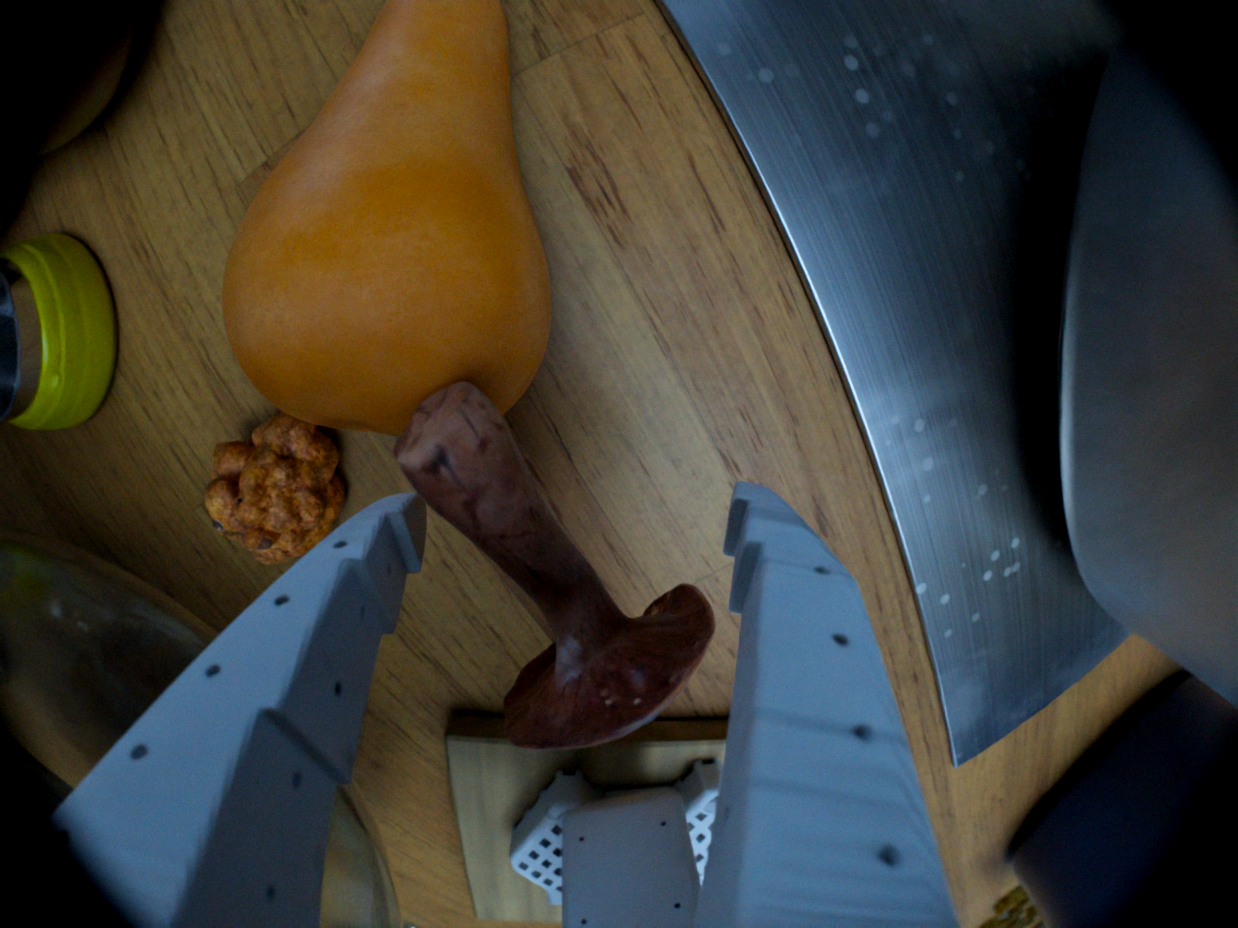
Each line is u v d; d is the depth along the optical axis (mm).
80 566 132
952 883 290
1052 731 227
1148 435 93
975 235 125
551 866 161
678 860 110
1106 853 189
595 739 52
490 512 57
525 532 60
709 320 131
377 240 60
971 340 136
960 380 140
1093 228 98
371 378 69
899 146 115
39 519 124
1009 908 330
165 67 86
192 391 120
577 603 66
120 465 123
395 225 61
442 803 184
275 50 93
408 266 63
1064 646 193
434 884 208
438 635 155
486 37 78
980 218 123
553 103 108
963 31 103
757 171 115
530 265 79
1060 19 100
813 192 118
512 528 59
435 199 64
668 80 109
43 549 128
